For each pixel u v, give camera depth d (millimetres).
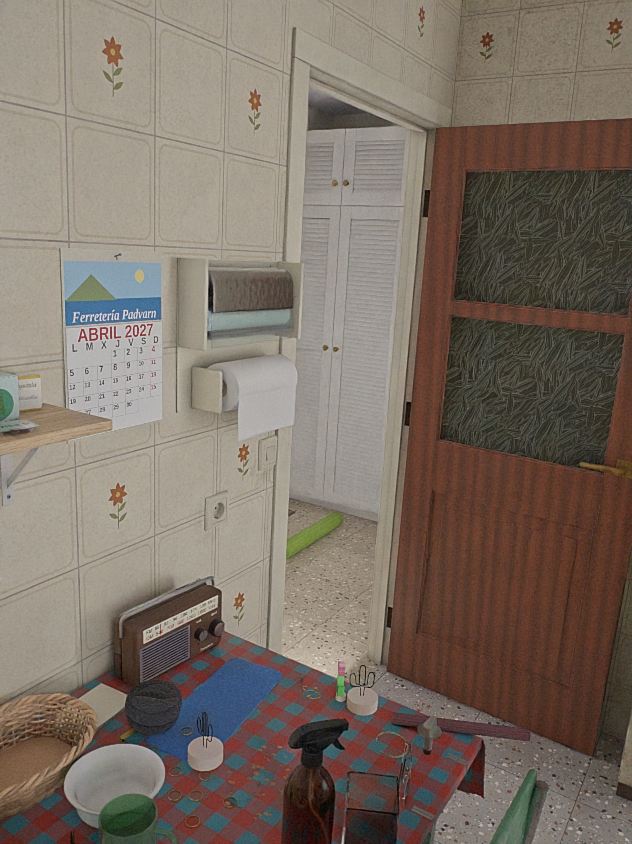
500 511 2383
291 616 3155
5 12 1009
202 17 1336
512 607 2412
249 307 1505
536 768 2278
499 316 2259
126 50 1202
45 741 1200
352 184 3953
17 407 1063
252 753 1210
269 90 1543
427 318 2403
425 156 2346
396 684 2693
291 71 1592
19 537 1194
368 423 4187
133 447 1386
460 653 2556
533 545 2331
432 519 2539
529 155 2120
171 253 1380
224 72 1414
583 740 2341
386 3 1893
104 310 1259
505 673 2465
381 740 1261
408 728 1298
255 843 1024
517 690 2450
